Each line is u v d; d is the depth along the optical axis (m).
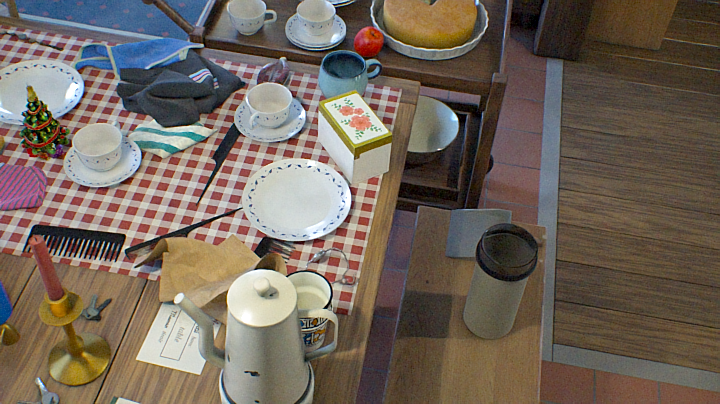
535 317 1.796
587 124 2.874
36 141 1.552
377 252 1.502
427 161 2.273
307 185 1.583
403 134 1.701
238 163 1.624
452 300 1.814
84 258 1.454
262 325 1.080
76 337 1.285
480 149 2.017
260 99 1.693
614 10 3.069
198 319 1.134
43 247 1.118
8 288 1.411
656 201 2.658
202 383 1.315
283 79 1.760
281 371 1.157
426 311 1.791
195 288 1.384
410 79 1.914
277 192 1.569
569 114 2.902
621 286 2.433
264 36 1.995
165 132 1.646
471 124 2.458
